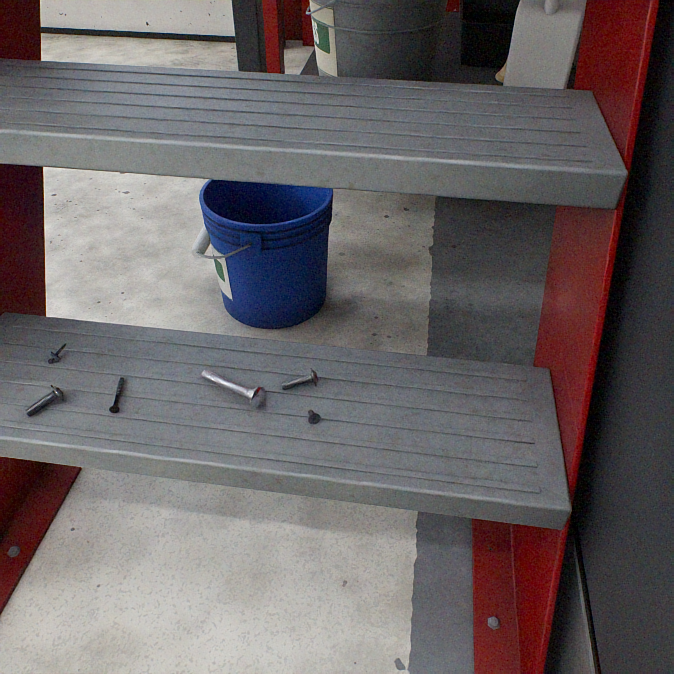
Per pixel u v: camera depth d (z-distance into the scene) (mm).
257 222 1030
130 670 591
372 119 488
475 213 1235
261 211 1020
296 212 1015
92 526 707
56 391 545
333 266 1095
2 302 651
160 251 1130
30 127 477
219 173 470
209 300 1021
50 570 666
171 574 663
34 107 503
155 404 554
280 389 567
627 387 444
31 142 477
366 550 685
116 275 1073
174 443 519
